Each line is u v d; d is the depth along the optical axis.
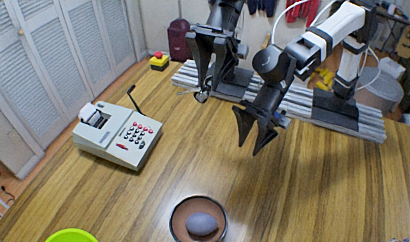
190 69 1.014
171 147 0.758
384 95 1.494
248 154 0.741
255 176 0.682
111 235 0.537
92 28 1.860
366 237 0.521
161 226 0.566
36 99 1.514
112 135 0.680
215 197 0.632
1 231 0.490
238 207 0.610
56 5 1.419
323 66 2.657
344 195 0.623
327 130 0.815
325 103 0.841
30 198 0.585
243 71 0.998
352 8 0.475
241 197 0.632
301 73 0.465
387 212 0.567
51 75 1.594
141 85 0.996
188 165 0.709
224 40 0.363
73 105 1.901
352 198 0.613
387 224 0.540
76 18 1.662
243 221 0.580
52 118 1.706
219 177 0.680
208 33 0.371
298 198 0.625
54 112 1.715
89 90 2.050
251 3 1.812
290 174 0.685
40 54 1.440
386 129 0.817
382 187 0.631
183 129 0.815
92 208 0.588
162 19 2.349
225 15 0.394
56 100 1.698
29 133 1.500
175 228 0.521
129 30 2.345
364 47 0.581
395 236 0.509
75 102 1.916
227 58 0.437
